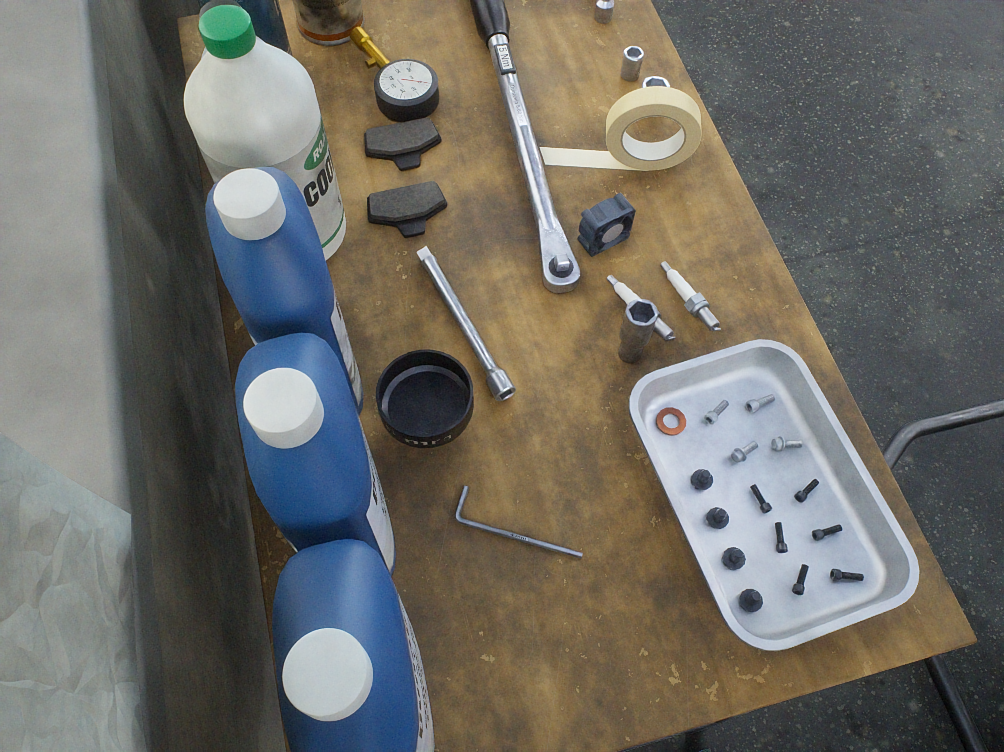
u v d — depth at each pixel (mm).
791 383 645
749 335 680
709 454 630
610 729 546
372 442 634
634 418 612
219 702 564
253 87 550
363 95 791
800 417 641
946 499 1422
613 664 564
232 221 446
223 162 584
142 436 534
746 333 680
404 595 583
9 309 519
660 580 590
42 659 312
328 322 515
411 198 725
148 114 792
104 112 617
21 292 524
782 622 575
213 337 847
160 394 600
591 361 667
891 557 583
